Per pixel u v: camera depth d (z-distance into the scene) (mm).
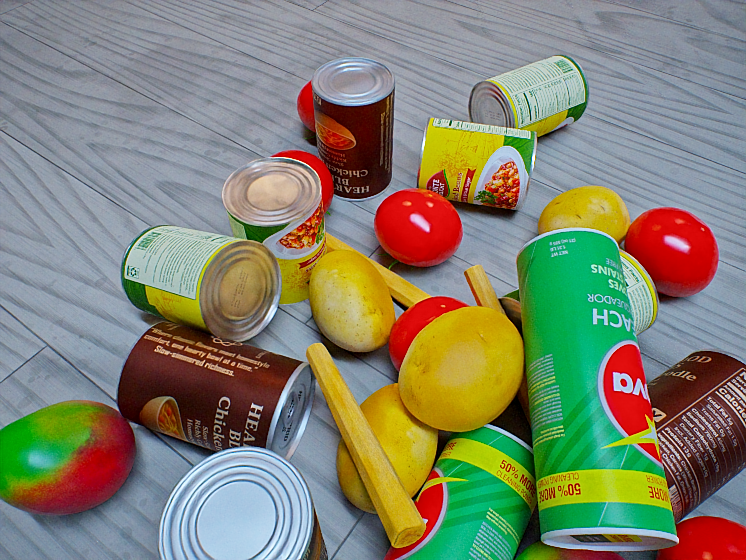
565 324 323
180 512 273
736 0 830
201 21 788
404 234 467
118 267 514
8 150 615
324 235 468
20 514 381
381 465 311
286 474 286
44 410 358
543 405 313
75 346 463
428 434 354
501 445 344
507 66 720
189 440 376
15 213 556
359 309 410
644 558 366
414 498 388
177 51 740
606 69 717
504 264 518
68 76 703
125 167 599
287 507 276
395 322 425
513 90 561
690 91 687
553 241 354
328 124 502
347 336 414
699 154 615
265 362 373
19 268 513
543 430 308
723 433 343
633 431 288
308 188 437
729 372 366
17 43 751
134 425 421
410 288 476
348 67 514
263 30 773
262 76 705
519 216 556
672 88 691
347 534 374
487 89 579
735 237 539
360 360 455
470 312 350
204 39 758
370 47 747
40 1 822
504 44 753
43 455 332
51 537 372
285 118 652
